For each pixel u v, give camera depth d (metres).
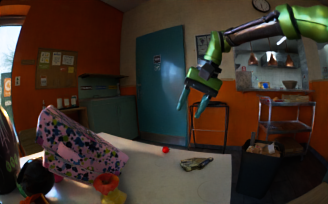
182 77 1.922
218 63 0.287
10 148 0.082
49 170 0.127
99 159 0.224
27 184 0.069
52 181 0.131
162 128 2.171
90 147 0.210
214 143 1.862
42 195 0.084
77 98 1.646
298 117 1.210
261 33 0.153
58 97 1.318
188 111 1.993
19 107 0.680
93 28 1.761
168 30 1.926
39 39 0.848
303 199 0.139
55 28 1.056
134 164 0.349
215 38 0.258
